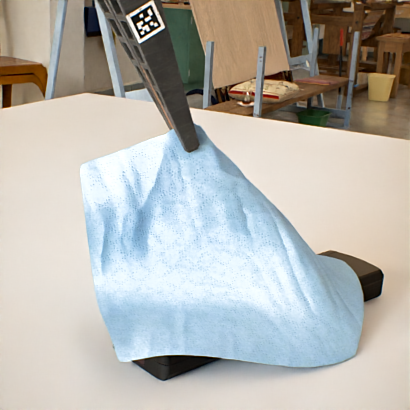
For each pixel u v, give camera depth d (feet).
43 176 2.526
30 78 13.412
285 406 1.257
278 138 3.317
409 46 23.069
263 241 1.466
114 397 1.255
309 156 3.017
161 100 1.317
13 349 1.392
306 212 2.298
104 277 1.451
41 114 3.552
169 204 1.399
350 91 17.481
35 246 1.901
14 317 1.517
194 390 1.290
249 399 1.272
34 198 2.286
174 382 1.311
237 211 1.439
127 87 20.829
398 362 1.423
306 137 3.370
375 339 1.509
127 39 1.285
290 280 1.466
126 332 1.319
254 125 3.572
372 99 21.942
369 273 1.657
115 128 3.336
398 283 1.796
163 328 1.335
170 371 1.291
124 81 20.695
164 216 1.409
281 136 3.362
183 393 1.279
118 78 12.404
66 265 1.793
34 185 2.419
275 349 1.358
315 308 1.453
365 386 1.333
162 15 1.228
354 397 1.296
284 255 1.473
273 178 2.661
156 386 1.295
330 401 1.279
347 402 1.279
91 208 1.369
